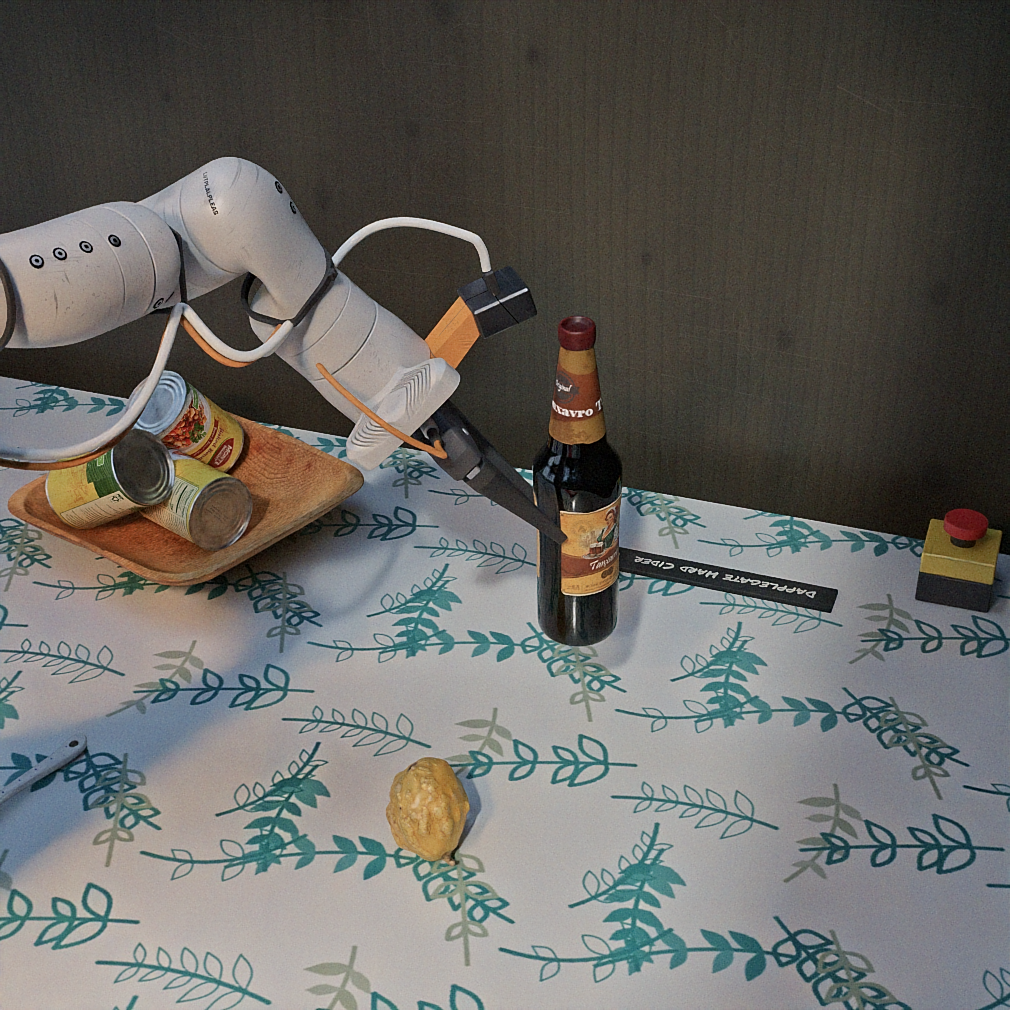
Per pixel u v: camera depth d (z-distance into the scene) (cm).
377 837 126.9
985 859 124.8
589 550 121.9
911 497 170.8
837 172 156.4
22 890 121.9
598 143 162.8
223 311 187.6
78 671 145.5
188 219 99.0
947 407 164.5
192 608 154.1
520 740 137.2
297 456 169.0
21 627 151.4
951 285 158.2
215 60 172.2
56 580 158.3
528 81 162.0
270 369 189.5
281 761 134.8
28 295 87.5
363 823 128.3
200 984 114.0
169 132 178.3
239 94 173.2
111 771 133.7
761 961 115.8
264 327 105.4
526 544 164.0
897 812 129.4
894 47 149.0
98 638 149.9
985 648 148.6
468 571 159.7
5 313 87.3
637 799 130.7
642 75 157.9
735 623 152.0
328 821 128.5
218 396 193.9
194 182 99.1
